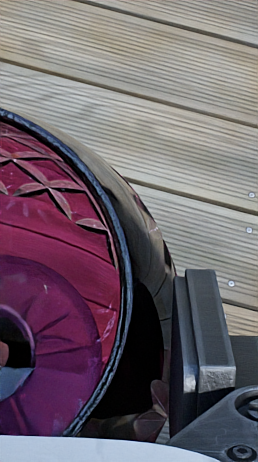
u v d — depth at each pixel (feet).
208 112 5.024
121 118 4.941
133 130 4.918
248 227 4.751
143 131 4.922
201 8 5.285
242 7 5.316
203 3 5.300
